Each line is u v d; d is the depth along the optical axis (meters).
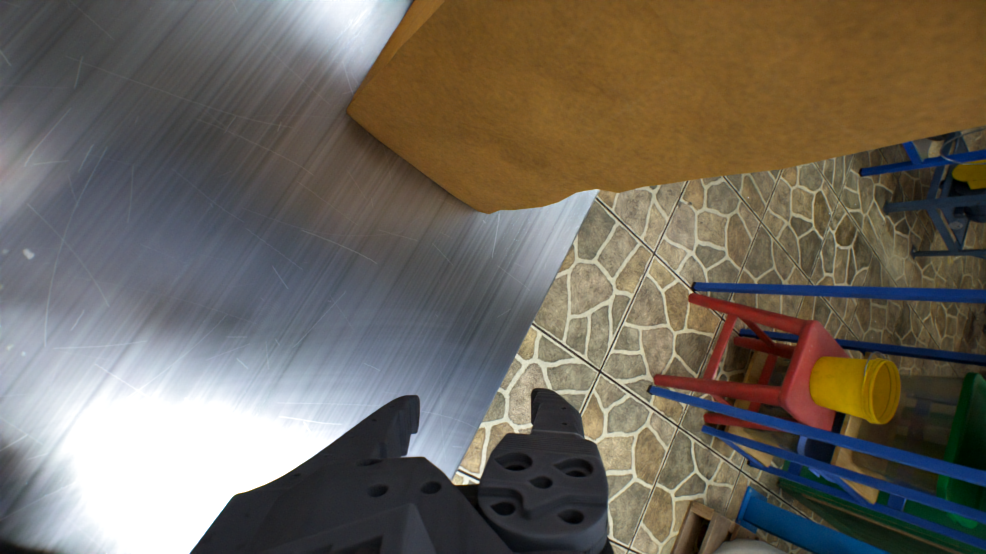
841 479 1.540
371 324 0.220
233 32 0.189
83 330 0.169
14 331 0.160
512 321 0.259
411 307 0.230
